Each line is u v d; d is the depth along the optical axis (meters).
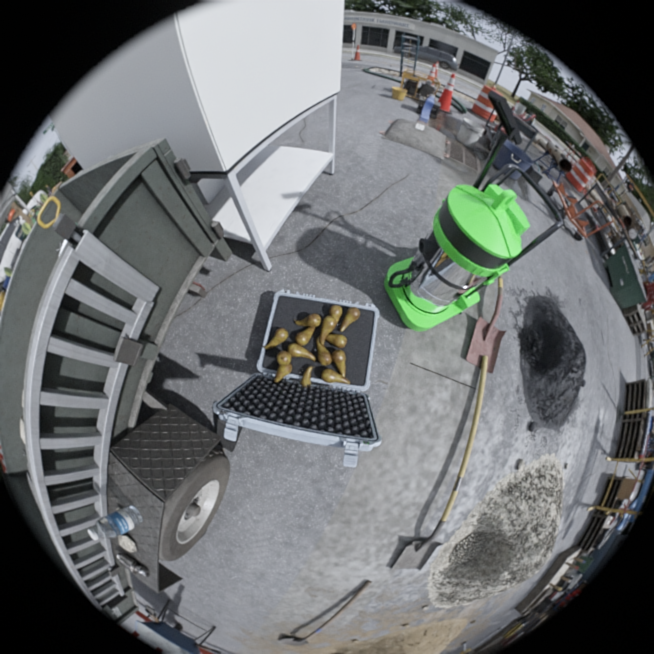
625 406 1.000
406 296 1.112
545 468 0.943
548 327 1.145
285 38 0.243
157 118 0.306
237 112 0.418
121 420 0.463
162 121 0.324
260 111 0.494
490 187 0.535
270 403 0.713
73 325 0.246
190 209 0.480
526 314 1.276
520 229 0.512
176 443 0.538
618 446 0.857
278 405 0.734
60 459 0.190
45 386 0.179
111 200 0.232
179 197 0.415
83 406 0.266
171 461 0.474
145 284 0.393
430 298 0.958
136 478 0.363
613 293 1.387
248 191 1.201
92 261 0.229
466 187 0.580
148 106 0.242
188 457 0.518
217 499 0.873
